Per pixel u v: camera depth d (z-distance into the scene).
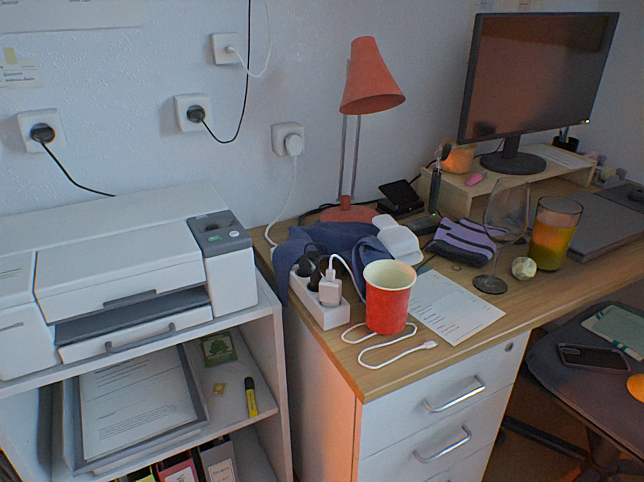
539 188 1.327
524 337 0.859
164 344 0.746
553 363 1.031
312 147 1.127
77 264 0.673
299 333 0.906
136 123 0.906
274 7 0.928
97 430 0.860
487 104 1.068
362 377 0.684
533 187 1.333
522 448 1.380
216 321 0.783
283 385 0.938
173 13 0.846
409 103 1.205
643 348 1.055
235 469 1.054
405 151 1.277
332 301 0.770
